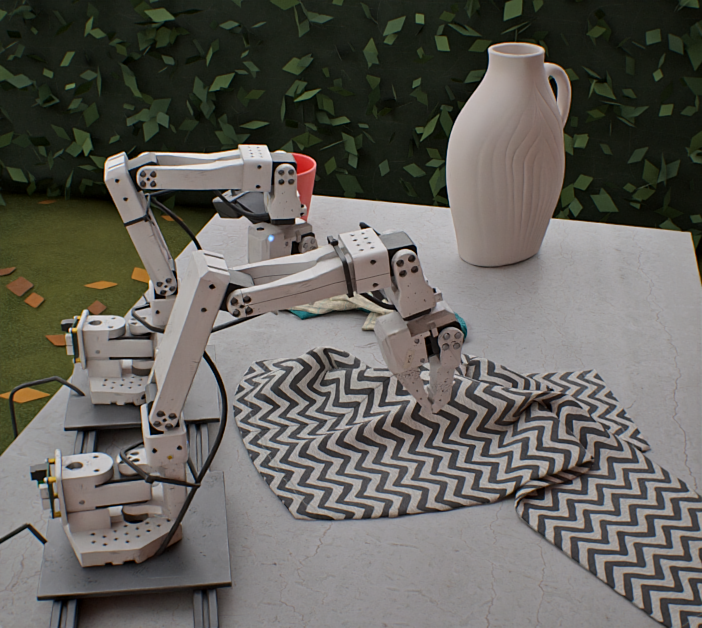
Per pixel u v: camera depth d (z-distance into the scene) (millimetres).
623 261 1513
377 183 3525
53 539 894
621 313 1363
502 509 989
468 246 1472
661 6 3088
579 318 1347
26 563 904
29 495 991
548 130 1410
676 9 3083
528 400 1079
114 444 1072
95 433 1054
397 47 3303
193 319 804
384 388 1106
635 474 1034
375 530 958
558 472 1024
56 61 3548
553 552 933
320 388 1157
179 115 3551
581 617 859
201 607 833
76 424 1056
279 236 1060
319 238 1565
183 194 3695
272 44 3377
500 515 980
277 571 904
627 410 1150
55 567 862
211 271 795
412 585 892
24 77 3501
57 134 3647
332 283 823
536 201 1439
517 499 986
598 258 1521
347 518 970
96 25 3462
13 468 1029
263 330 1301
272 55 3394
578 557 921
